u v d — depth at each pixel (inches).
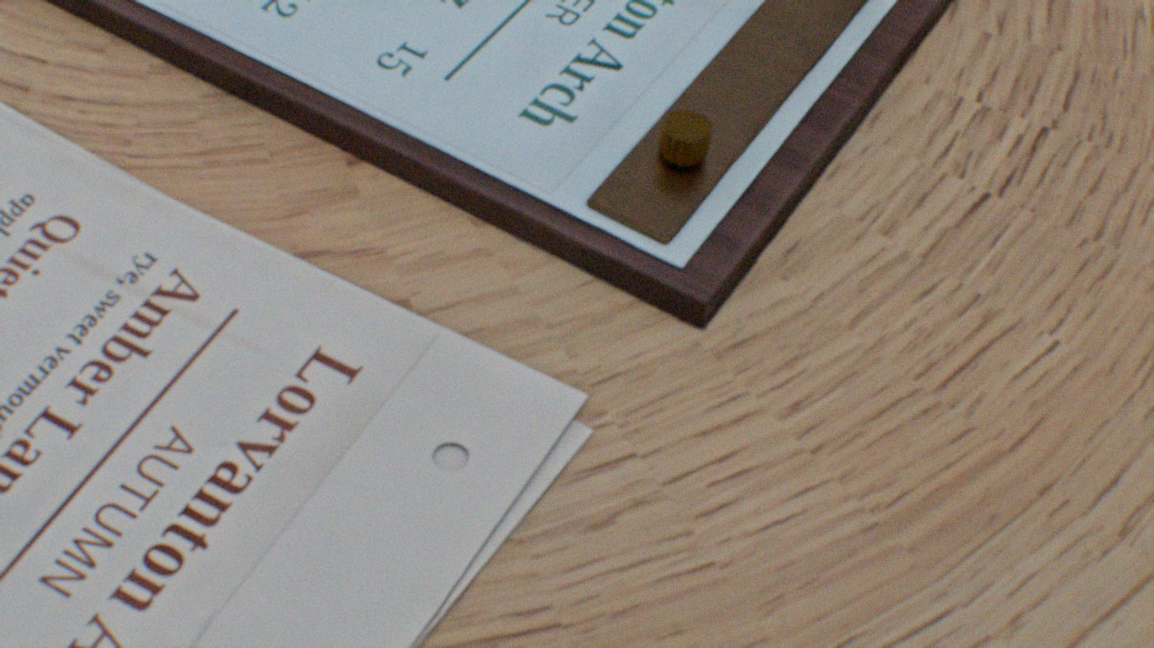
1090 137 15.90
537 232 14.32
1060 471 13.51
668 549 12.75
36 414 12.87
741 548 12.81
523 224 14.34
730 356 13.91
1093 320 14.51
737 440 13.41
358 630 12.03
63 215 14.09
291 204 14.48
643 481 13.10
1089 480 13.48
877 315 14.32
